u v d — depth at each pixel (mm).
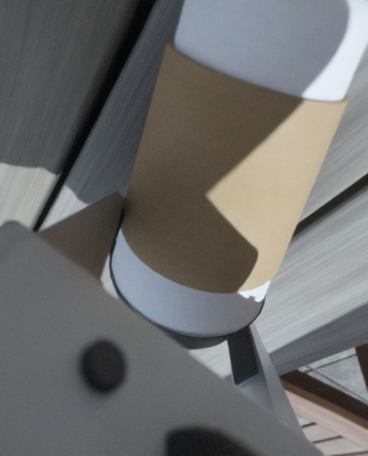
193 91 72
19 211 170
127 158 140
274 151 74
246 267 93
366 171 130
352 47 69
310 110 70
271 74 66
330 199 142
